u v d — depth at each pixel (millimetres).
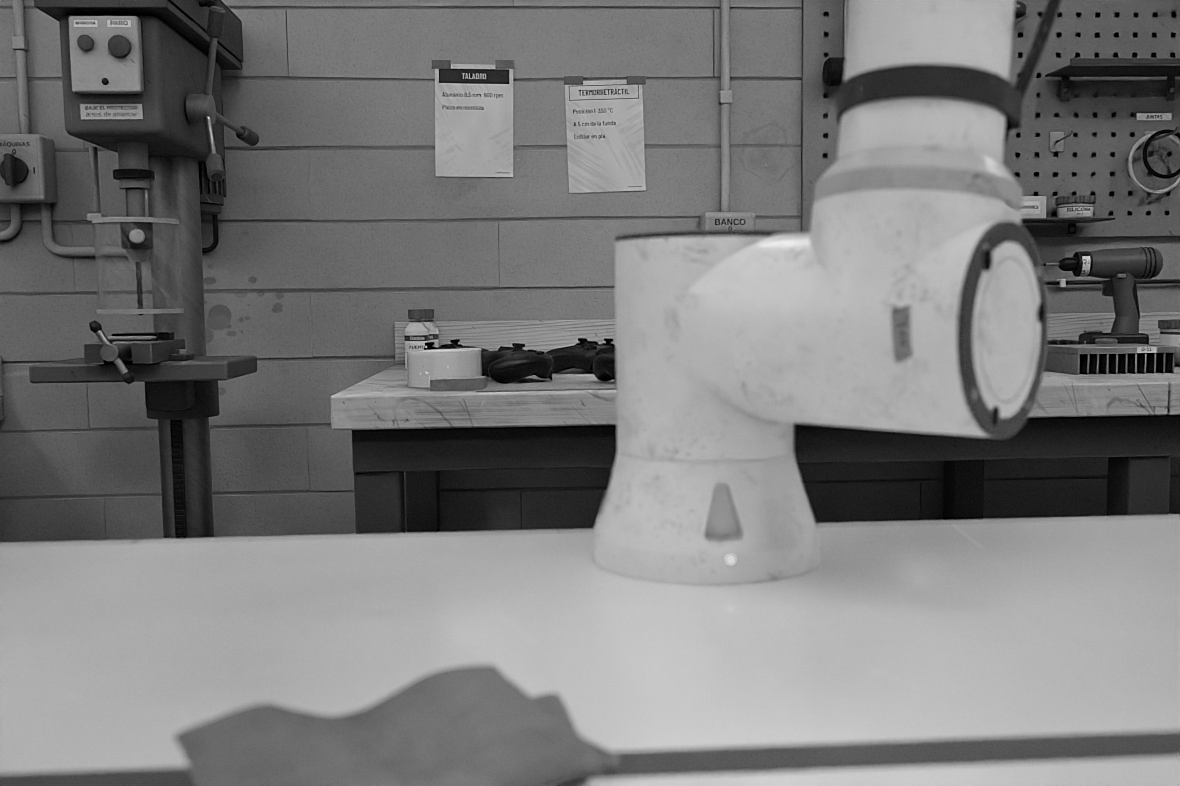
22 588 686
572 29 2135
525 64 2135
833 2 2141
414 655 546
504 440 1478
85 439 2152
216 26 1742
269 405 2166
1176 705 467
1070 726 446
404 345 2150
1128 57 2182
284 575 711
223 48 1950
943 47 599
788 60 2162
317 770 365
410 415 1433
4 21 2076
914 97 601
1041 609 613
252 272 2141
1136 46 2181
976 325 570
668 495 687
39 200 2052
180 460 1956
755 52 2157
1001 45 611
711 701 479
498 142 2143
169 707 479
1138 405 1486
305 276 2148
